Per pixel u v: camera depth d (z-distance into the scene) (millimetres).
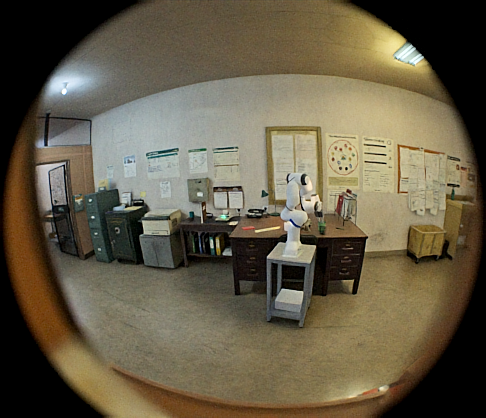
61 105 2280
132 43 1456
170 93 3212
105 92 2543
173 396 117
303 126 2999
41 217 123
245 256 2471
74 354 60
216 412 105
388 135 2783
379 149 2879
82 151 3453
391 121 2704
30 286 101
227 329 2007
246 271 2517
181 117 3298
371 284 2509
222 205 3534
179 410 104
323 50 1910
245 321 2126
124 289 2690
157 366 1453
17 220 94
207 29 1514
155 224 3257
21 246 97
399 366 1127
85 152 3548
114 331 1814
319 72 2638
